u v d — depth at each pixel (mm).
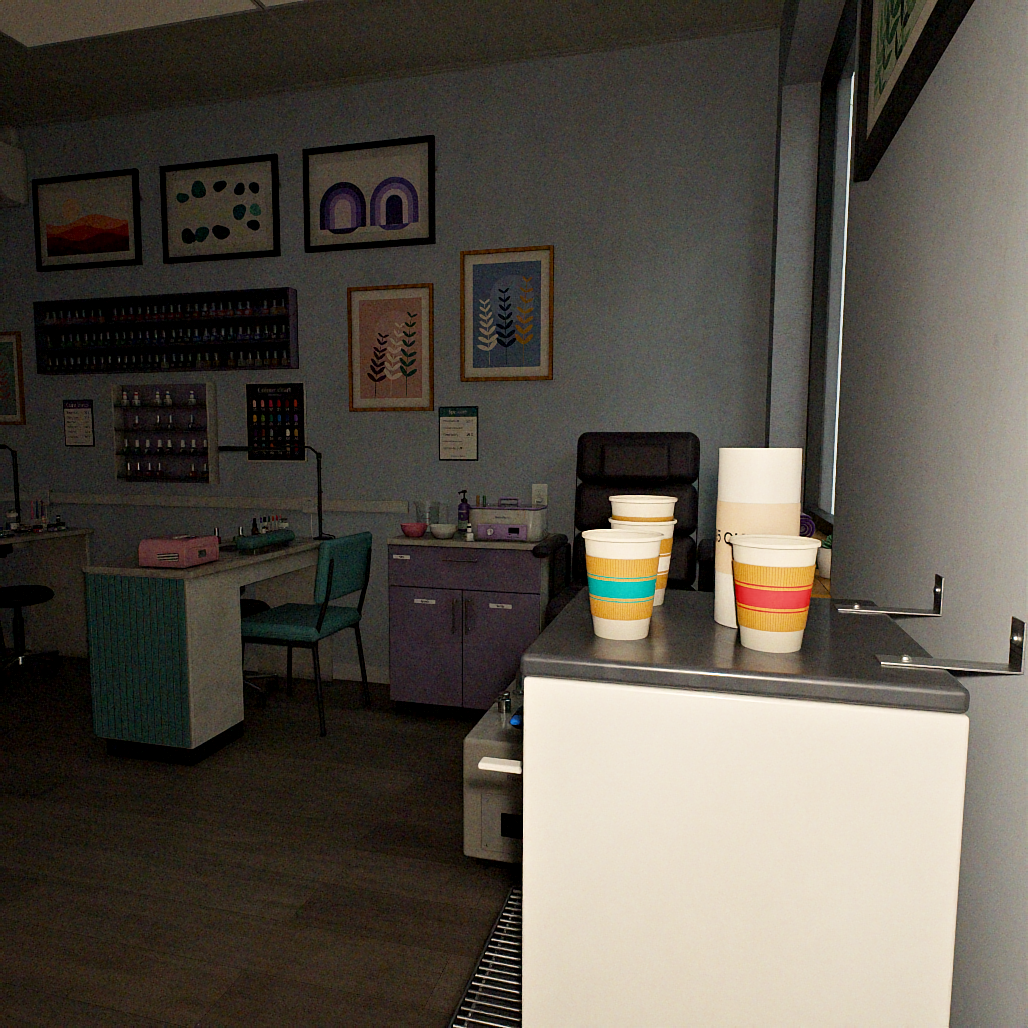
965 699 517
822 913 555
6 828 2339
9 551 3815
